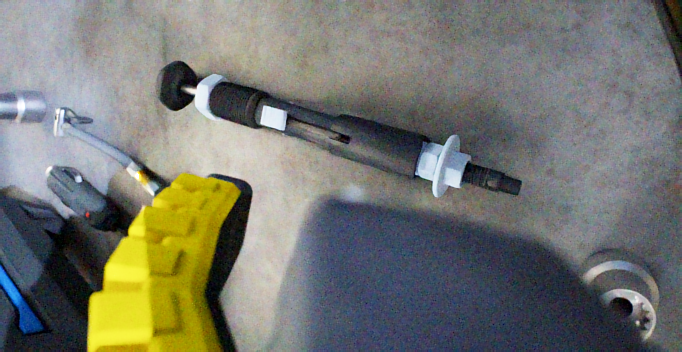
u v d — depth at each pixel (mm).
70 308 305
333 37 253
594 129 196
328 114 260
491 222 223
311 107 265
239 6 282
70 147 386
